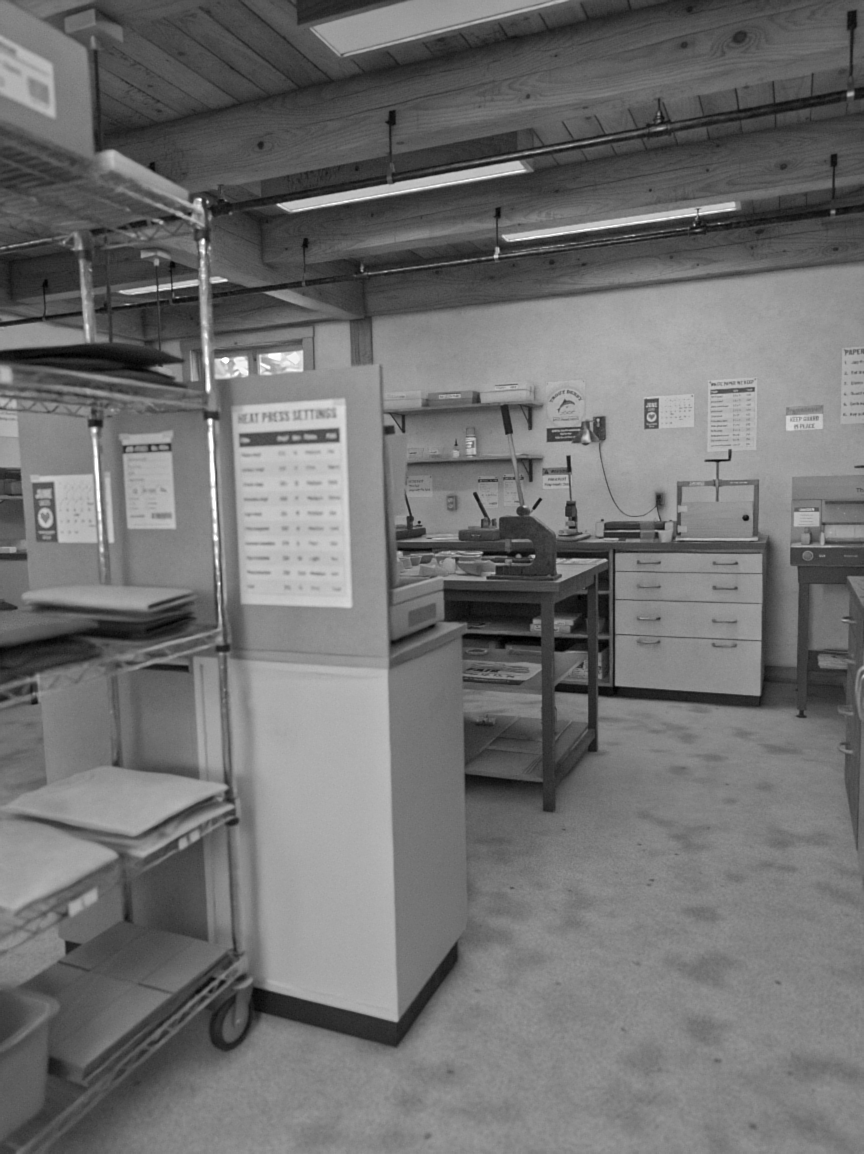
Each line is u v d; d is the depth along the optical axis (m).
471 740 3.729
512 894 2.586
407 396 5.707
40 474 2.102
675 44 2.716
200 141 3.441
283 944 1.984
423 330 5.878
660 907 2.485
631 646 4.827
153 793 1.746
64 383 1.543
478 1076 1.793
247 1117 1.691
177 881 2.075
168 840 1.646
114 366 1.546
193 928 2.071
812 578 4.307
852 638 3.009
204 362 1.769
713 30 2.669
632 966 2.186
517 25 2.832
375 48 2.656
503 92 2.945
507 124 3.023
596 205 4.039
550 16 2.783
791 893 2.549
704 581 4.634
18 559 5.086
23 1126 1.682
